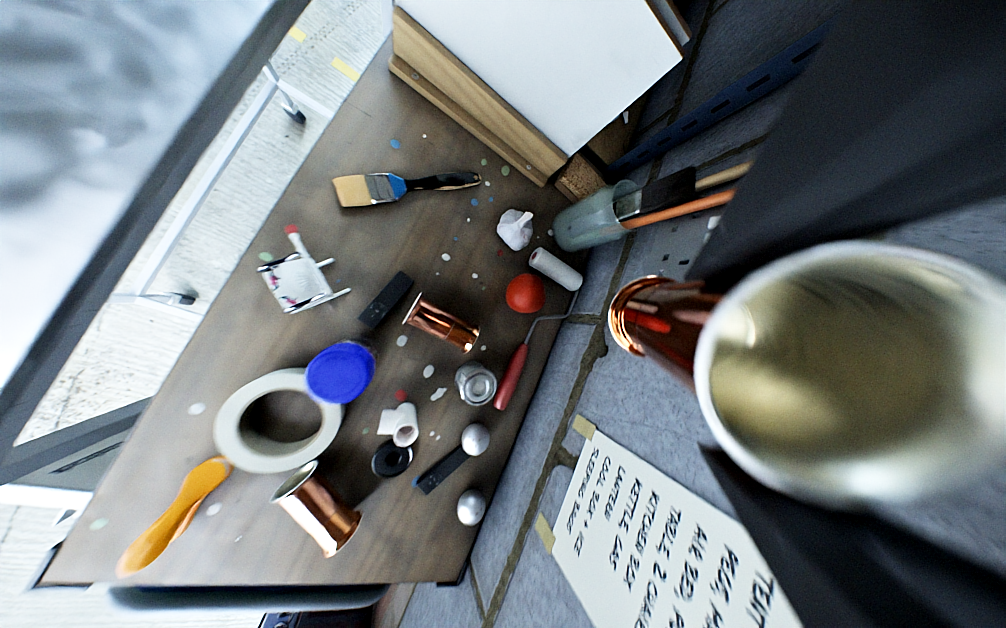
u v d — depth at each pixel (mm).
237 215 897
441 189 334
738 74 332
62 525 738
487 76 293
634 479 225
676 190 265
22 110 185
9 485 254
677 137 363
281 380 250
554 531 270
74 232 197
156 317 816
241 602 327
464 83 299
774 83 266
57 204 193
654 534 194
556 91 276
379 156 305
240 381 255
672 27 208
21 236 186
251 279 257
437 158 335
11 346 185
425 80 314
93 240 202
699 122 333
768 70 259
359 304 300
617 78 240
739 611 142
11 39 181
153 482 229
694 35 475
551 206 415
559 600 235
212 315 245
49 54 189
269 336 264
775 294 66
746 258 52
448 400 349
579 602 219
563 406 348
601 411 291
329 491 267
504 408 361
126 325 787
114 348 777
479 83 296
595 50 227
